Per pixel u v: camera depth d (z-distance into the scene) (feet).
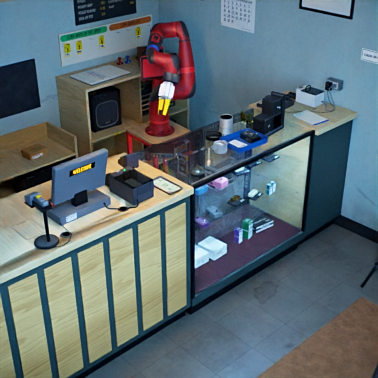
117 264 10.795
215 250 13.763
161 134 14.467
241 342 12.321
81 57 17.031
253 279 14.081
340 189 15.382
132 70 17.092
